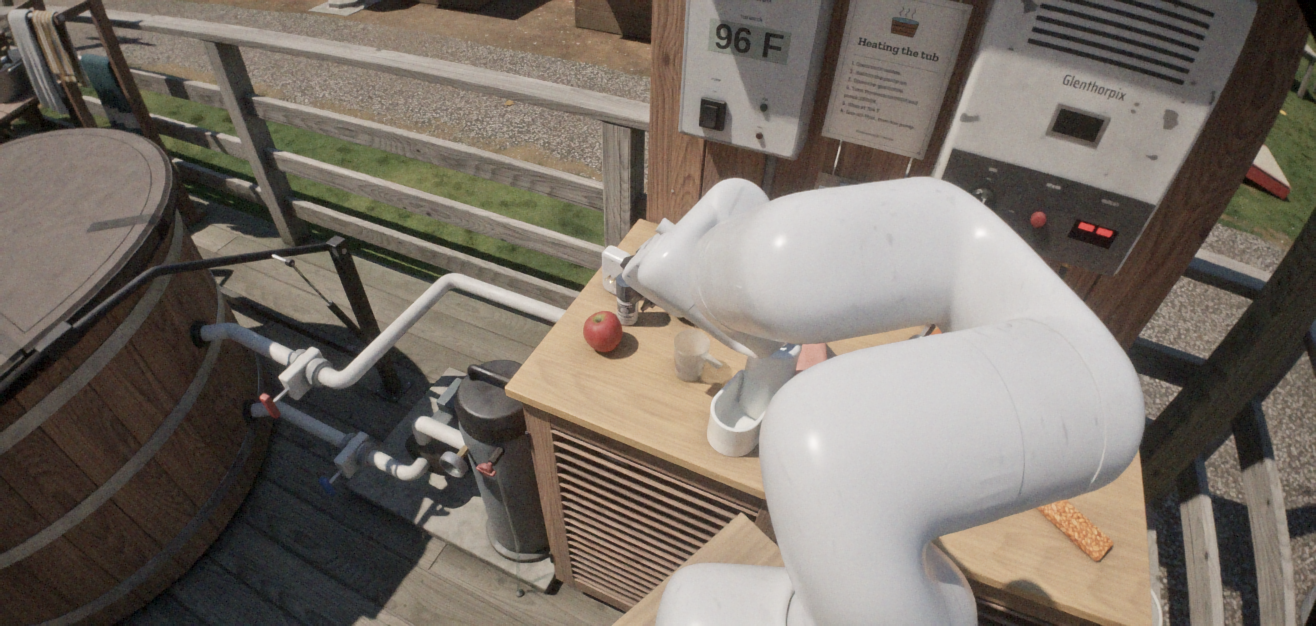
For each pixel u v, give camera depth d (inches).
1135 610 29.84
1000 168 33.61
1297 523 67.88
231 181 102.54
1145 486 54.36
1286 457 75.60
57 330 42.65
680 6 40.78
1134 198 31.30
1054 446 9.15
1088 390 9.33
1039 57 29.32
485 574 65.41
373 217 111.35
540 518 61.02
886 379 9.37
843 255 12.00
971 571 31.90
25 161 61.75
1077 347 9.71
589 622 62.11
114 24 86.72
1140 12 25.93
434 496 70.11
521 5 195.32
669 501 41.78
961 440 8.90
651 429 38.13
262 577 63.88
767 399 36.86
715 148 46.59
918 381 9.30
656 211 52.85
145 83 95.33
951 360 9.61
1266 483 42.48
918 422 8.92
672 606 14.42
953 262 12.33
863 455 8.74
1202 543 48.71
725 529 33.02
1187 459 50.46
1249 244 112.71
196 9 203.19
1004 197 34.53
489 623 61.74
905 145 40.19
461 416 50.30
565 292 83.27
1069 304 10.49
